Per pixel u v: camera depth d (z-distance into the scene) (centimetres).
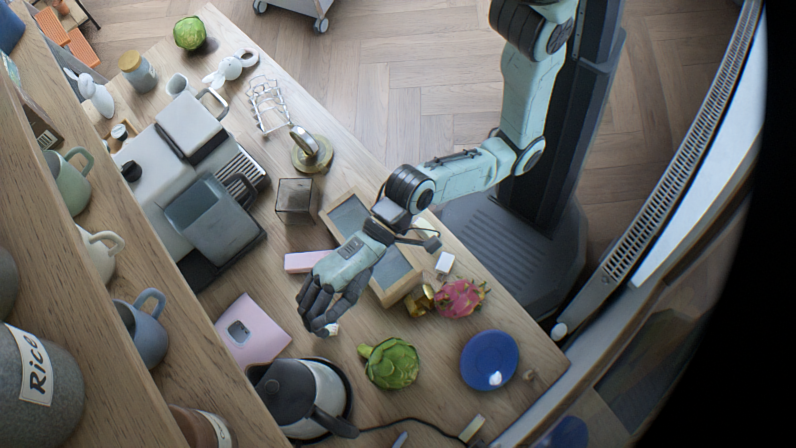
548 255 136.3
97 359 40.6
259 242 122.1
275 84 146.4
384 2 257.0
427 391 85.2
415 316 94.5
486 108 200.9
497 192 152.4
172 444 33.8
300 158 128.6
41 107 113.7
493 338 83.6
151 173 112.6
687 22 162.9
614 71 86.4
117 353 40.3
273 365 84.0
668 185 88.9
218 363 67.0
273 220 123.8
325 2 256.5
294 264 112.2
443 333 90.6
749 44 89.9
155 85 166.5
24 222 52.8
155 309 72.8
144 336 66.4
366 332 98.6
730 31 144.9
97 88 162.7
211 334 70.0
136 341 64.9
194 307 73.6
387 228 84.5
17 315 46.5
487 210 155.9
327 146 127.0
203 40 165.5
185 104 116.9
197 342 70.2
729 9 149.0
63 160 89.6
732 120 70.2
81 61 290.0
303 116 136.5
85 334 42.5
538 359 77.0
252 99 144.8
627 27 181.5
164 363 70.3
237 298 116.3
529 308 132.0
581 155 105.2
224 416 62.1
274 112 141.3
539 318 135.6
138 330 65.5
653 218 88.6
